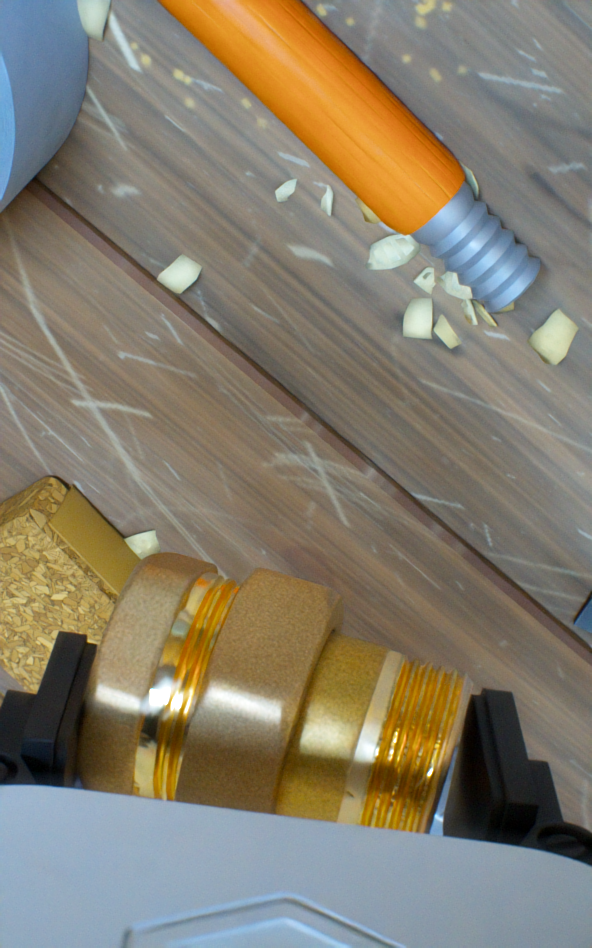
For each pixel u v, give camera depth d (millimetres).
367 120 349
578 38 342
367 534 452
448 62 356
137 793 254
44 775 229
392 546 452
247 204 397
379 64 362
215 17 342
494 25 347
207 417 445
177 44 376
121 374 445
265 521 462
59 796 193
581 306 384
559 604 445
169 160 397
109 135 398
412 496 441
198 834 189
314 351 419
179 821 191
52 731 230
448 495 434
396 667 250
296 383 427
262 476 452
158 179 401
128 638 245
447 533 445
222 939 170
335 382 423
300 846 189
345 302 406
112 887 176
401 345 409
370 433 430
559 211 370
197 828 190
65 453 472
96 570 468
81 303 434
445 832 269
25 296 439
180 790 242
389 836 194
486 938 176
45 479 474
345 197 387
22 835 184
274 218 397
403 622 469
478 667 471
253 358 427
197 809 194
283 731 235
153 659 243
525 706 475
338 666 248
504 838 230
